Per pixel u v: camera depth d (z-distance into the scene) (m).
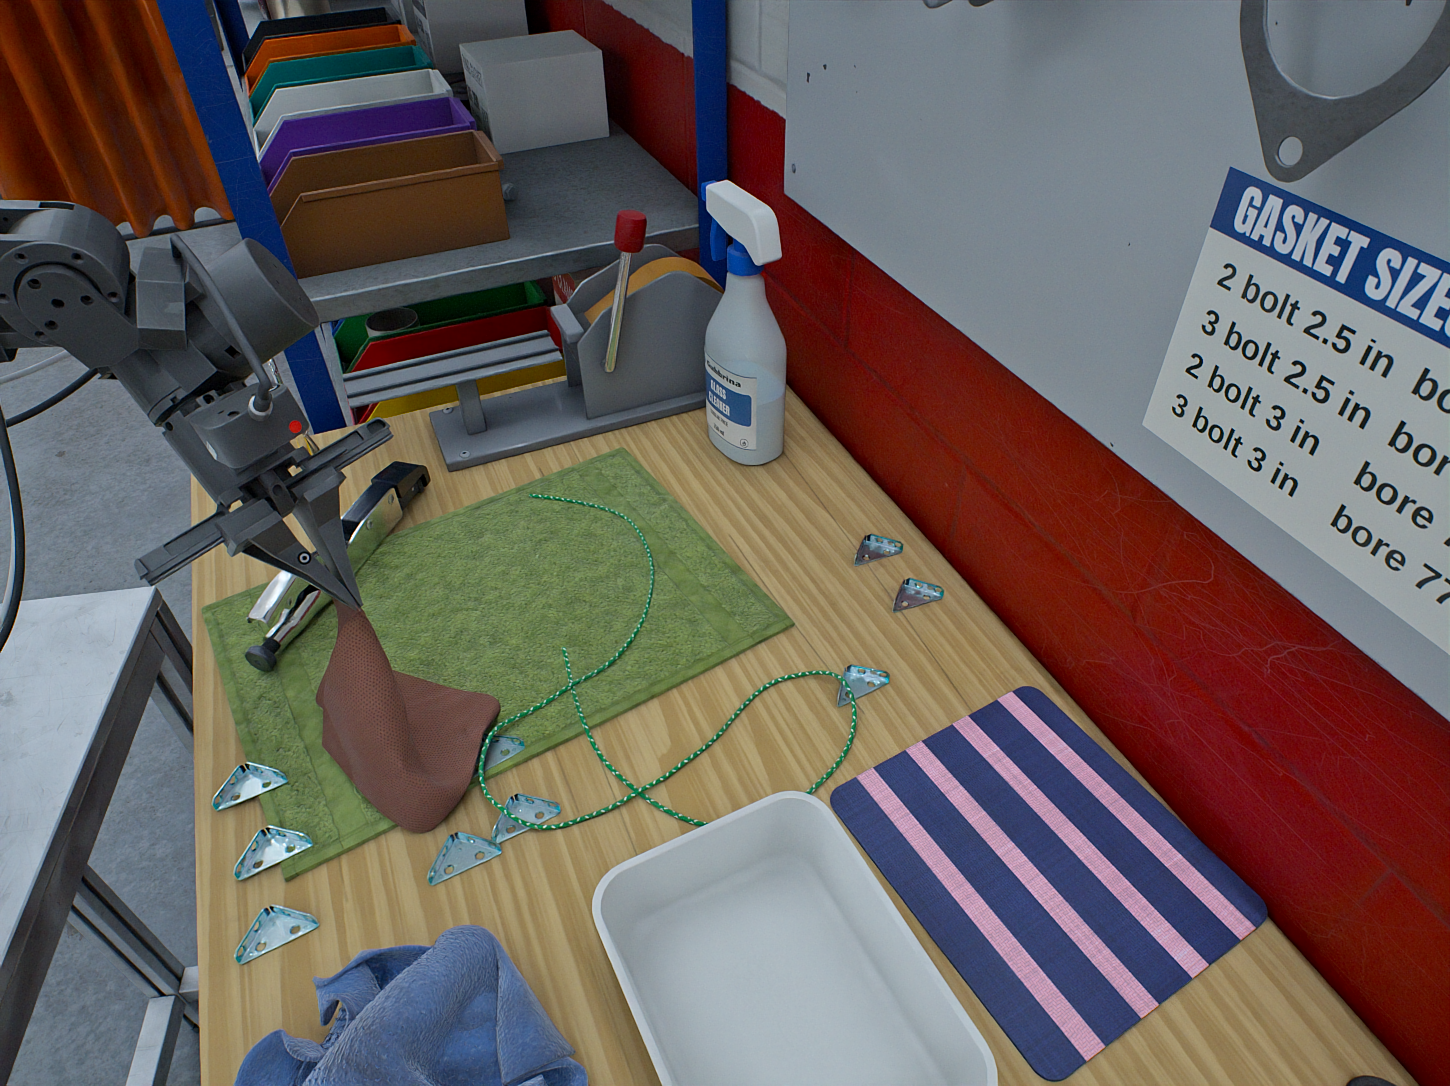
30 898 0.626
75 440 2.518
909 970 0.509
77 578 2.108
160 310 0.503
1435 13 0.339
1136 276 0.510
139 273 0.504
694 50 0.919
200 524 0.550
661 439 0.956
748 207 0.773
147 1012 1.259
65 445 2.501
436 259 0.983
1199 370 0.488
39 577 2.111
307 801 0.635
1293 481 0.454
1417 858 0.469
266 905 0.583
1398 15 0.351
